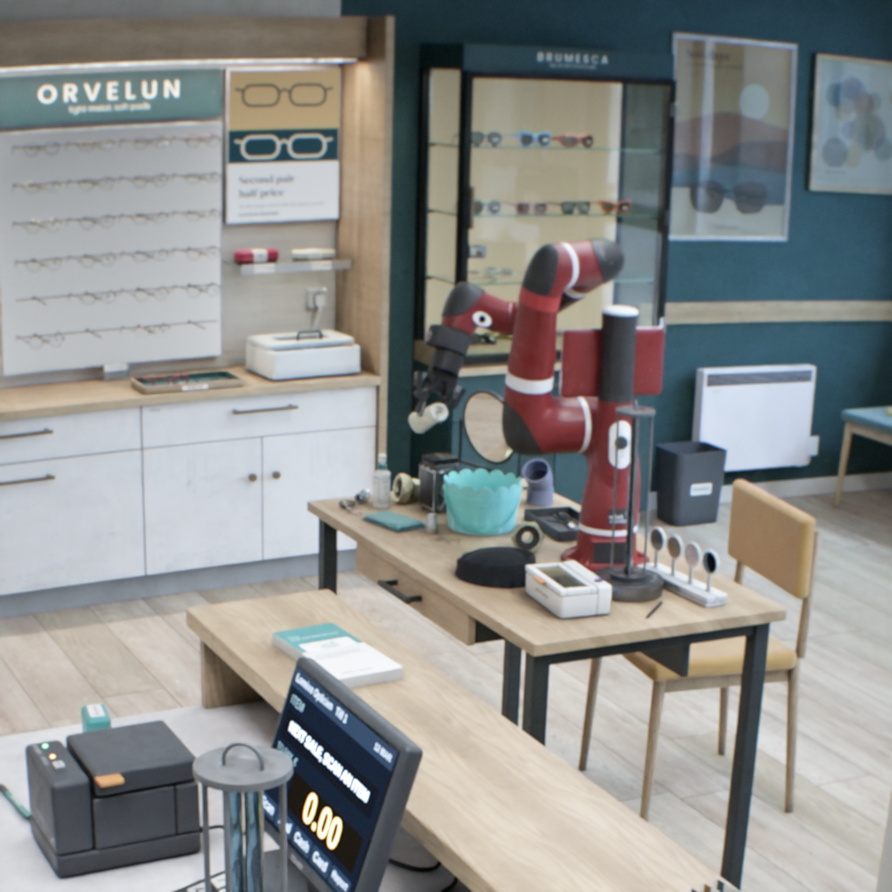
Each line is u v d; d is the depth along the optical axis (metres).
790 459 7.385
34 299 5.632
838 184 6.996
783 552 4.310
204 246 5.888
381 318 5.923
